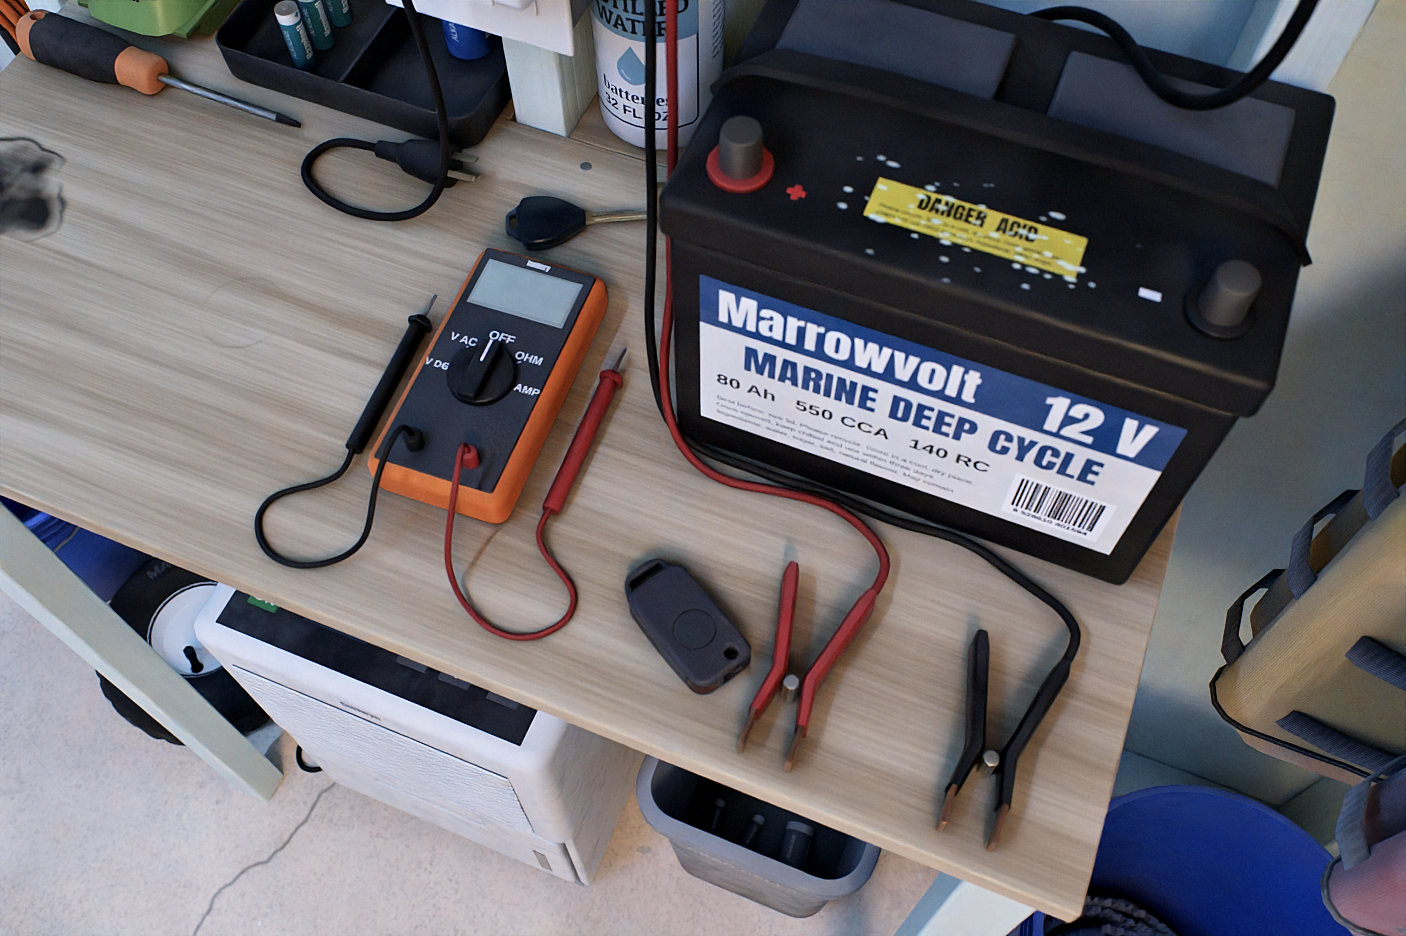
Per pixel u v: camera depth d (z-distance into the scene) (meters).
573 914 1.442
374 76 0.838
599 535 0.675
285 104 0.831
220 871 1.467
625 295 0.753
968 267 0.515
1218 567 1.104
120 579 1.618
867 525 0.677
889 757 0.615
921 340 0.548
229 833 1.489
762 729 0.622
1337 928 1.128
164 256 0.769
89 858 1.475
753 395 0.637
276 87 0.829
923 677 0.635
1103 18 0.577
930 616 0.651
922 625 0.649
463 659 0.641
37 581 0.979
